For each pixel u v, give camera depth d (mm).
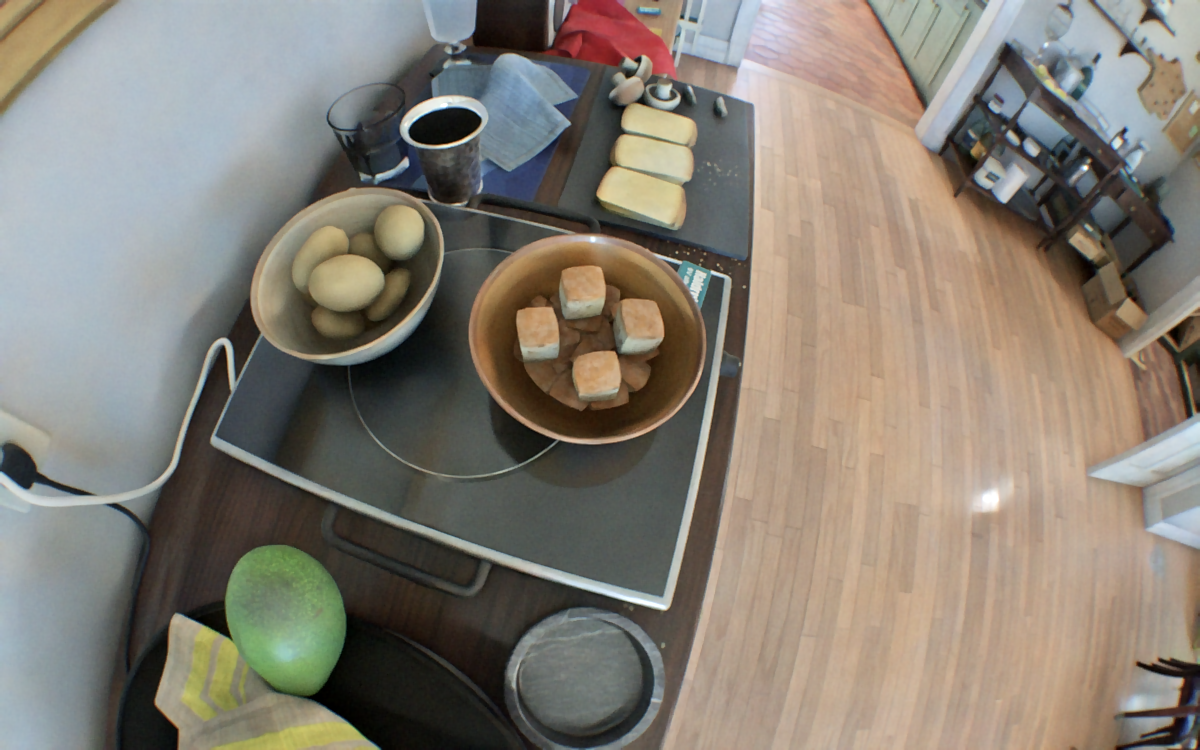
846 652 1096
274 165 451
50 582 241
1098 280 1575
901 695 1028
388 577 344
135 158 268
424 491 326
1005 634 1066
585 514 324
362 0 463
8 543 197
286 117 438
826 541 1224
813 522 1246
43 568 234
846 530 1236
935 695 1014
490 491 328
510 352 345
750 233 483
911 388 1421
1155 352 1635
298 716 191
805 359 1446
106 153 237
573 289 312
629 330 301
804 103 2031
